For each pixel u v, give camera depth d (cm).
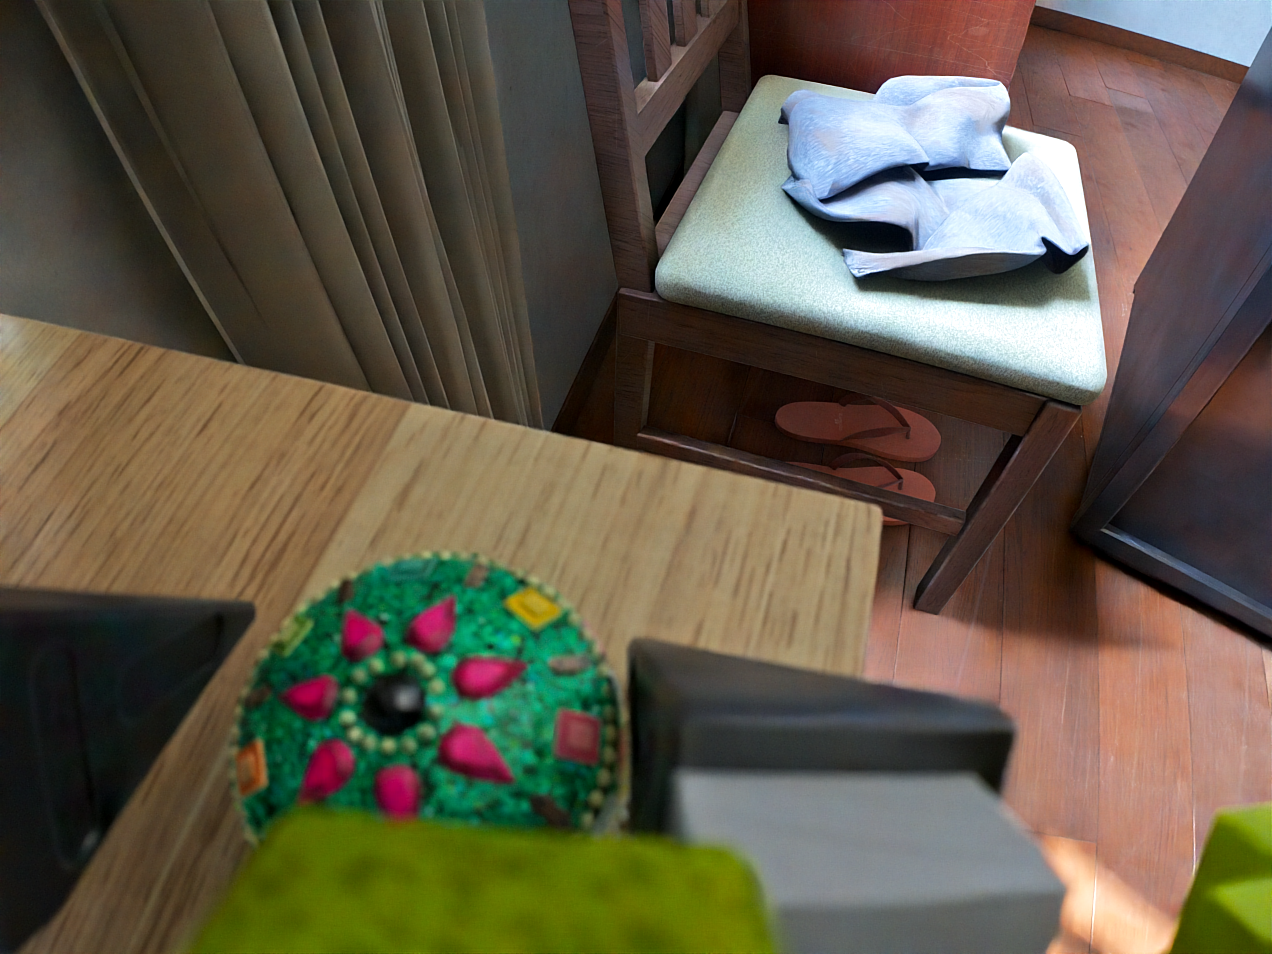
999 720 5.1
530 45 66.4
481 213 45.9
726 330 67.3
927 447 108.1
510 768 8.2
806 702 5.3
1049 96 183.8
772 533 13.7
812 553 13.5
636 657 8.9
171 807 10.5
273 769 8.2
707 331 68.2
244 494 14.2
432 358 43.8
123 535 13.6
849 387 67.8
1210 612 92.8
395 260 37.2
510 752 8.3
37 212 25.0
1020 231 60.3
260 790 8.2
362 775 7.9
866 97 83.0
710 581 13.1
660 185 132.3
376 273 36.8
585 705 9.1
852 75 89.4
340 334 34.8
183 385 16.0
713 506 14.1
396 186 35.2
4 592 6.4
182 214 28.1
